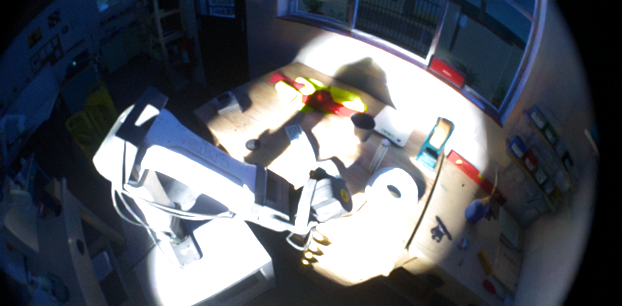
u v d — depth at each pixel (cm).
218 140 81.5
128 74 319.2
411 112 87.1
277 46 123.8
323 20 99.9
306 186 32.8
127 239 47.9
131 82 292.0
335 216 32.3
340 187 33.1
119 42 306.7
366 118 74.6
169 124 22.1
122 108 238.2
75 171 159.1
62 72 232.0
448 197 65.6
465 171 73.1
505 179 58.0
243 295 94.7
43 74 107.7
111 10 260.5
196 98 245.2
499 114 55.8
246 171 28.7
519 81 39.2
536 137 36.3
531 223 45.9
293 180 63.6
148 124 22.6
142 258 44.7
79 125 114.6
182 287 42.2
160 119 21.2
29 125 97.2
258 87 96.6
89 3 190.6
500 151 56.6
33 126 89.1
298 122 80.7
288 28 108.5
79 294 33.2
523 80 35.3
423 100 78.7
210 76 217.4
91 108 130.6
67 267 37.9
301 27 102.3
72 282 34.9
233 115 82.4
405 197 54.0
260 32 125.6
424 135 80.8
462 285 42.6
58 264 36.3
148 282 41.0
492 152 60.5
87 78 158.2
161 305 37.5
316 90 89.2
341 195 32.0
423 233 56.8
